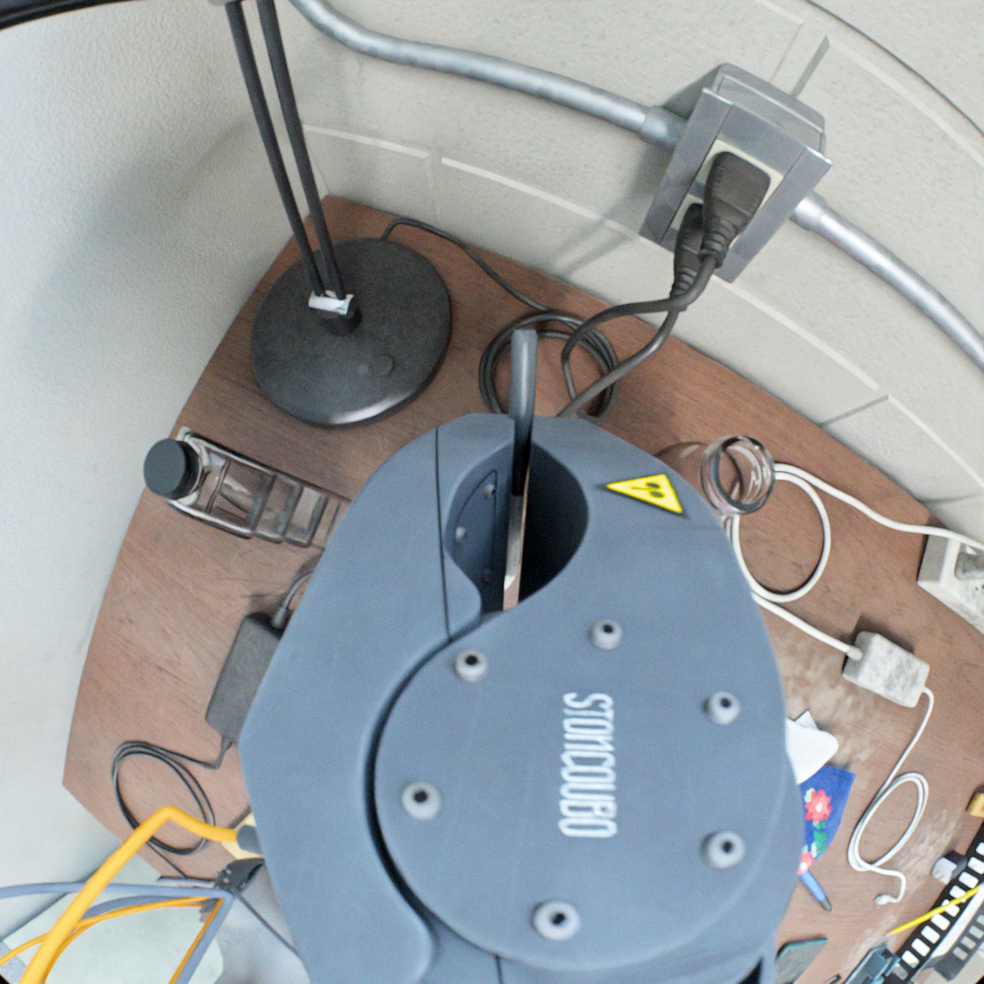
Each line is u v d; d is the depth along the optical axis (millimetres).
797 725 315
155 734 314
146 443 352
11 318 172
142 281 267
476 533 101
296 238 255
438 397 357
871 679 297
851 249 184
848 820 301
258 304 369
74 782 299
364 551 66
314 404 337
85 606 332
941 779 302
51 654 293
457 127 272
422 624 56
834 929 276
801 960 261
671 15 134
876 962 235
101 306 241
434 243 377
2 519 214
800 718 318
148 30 138
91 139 160
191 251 298
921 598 334
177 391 365
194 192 265
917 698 293
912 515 346
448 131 279
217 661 326
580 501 84
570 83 187
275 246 393
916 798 300
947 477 315
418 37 200
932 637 328
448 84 234
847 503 347
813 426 356
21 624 250
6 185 124
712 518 75
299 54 234
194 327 348
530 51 189
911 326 218
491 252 376
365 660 51
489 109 245
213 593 334
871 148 139
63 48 99
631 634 55
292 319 345
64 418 249
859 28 88
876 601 334
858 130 135
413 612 57
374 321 343
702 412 357
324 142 338
